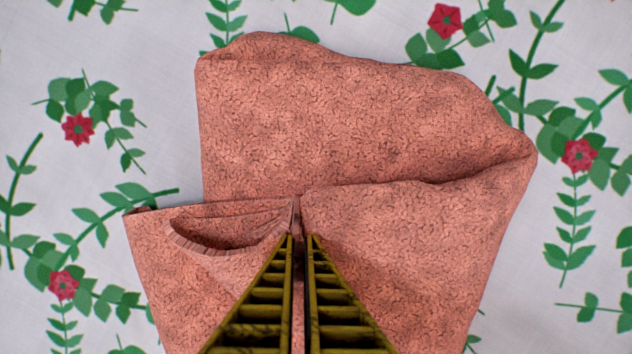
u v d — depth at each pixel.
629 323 0.232
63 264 0.243
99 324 0.245
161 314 0.209
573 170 0.226
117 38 0.230
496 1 0.220
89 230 0.240
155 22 0.228
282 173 0.206
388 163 0.198
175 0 0.227
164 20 0.228
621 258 0.229
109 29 0.229
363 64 0.210
